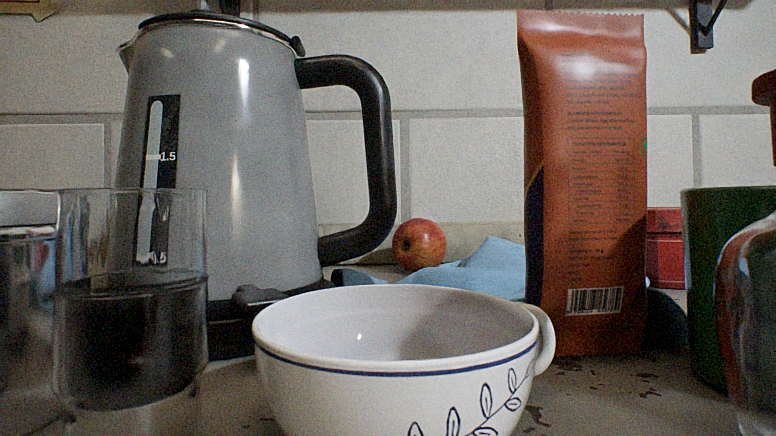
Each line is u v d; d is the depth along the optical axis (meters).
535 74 0.232
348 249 0.323
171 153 0.265
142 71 0.282
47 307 0.177
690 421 0.174
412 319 0.210
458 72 0.658
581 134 0.229
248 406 0.192
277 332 0.175
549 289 0.230
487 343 0.185
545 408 0.187
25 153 0.648
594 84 0.230
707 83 0.663
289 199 0.295
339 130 0.654
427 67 0.657
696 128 0.662
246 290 0.249
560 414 0.181
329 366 0.116
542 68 0.231
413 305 0.211
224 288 0.260
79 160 0.649
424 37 0.658
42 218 0.174
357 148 0.654
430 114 0.658
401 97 0.656
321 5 0.658
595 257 0.231
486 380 0.119
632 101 0.233
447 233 0.618
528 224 0.238
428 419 0.114
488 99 0.657
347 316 0.207
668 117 0.660
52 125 0.650
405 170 0.655
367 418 0.115
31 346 0.170
